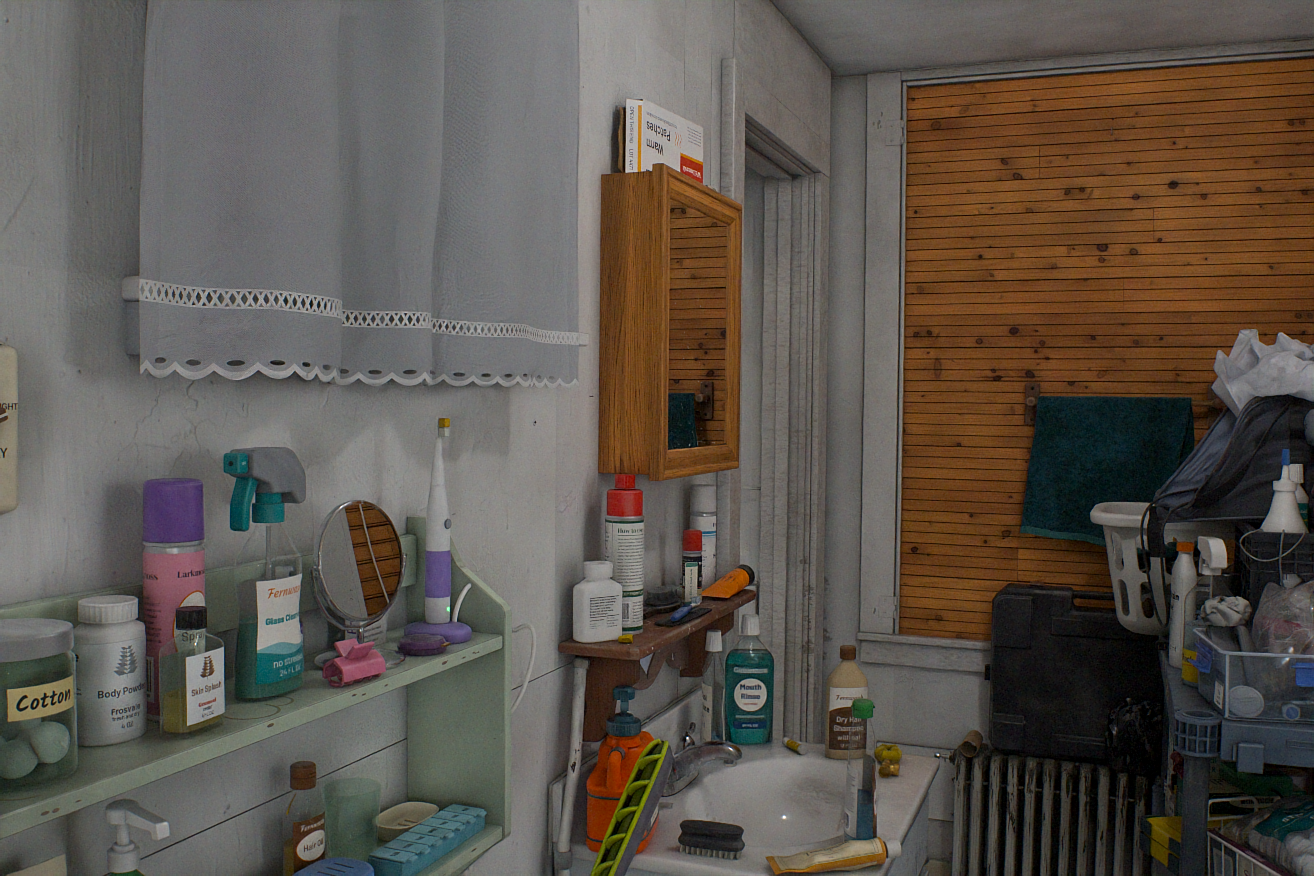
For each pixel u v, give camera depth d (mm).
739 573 2210
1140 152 2982
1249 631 2027
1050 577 3093
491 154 1363
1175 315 2960
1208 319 2930
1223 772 2316
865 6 2679
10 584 868
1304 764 1832
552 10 1525
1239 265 2900
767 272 3184
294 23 998
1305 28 2736
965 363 3166
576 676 1760
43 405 894
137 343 964
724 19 2409
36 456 889
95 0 928
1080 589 3065
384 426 1323
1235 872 1903
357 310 1188
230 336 974
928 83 3174
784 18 2760
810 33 2886
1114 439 2953
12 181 862
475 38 1354
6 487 831
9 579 868
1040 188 3080
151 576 938
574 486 1789
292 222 1002
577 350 1578
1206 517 2284
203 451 1058
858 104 3260
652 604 1984
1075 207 3047
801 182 3142
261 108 983
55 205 899
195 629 907
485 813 1306
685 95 2203
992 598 3152
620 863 1260
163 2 907
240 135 974
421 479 1396
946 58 3074
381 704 1326
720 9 2384
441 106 1226
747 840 2026
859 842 1627
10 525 868
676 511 2204
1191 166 2936
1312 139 2827
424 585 1361
